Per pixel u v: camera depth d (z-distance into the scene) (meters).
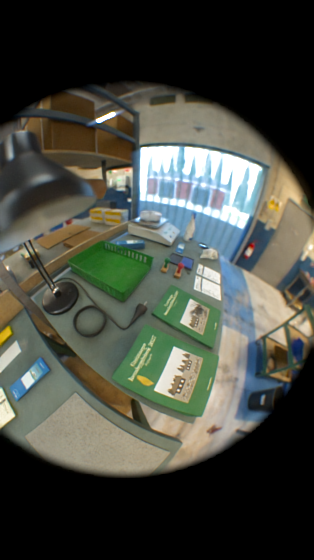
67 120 0.162
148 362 0.223
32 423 0.091
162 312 0.366
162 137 1.229
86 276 0.468
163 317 0.353
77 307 0.396
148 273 0.529
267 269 1.496
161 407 0.168
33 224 0.134
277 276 1.322
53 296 0.403
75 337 0.314
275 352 0.484
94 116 0.218
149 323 0.353
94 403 0.179
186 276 0.514
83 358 0.269
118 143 0.446
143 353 0.240
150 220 0.749
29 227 0.130
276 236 1.032
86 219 1.281
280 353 0.434
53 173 0.052
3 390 0.126
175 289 0.439
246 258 1.720
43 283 0.502
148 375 0.200
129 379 0.195
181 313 0.359
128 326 0.340
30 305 0.417
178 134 1.031
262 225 1.193
